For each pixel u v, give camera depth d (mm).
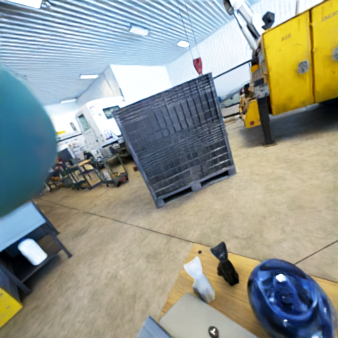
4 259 2385
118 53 8779
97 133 6376
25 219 1712
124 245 1840
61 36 5880
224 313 312
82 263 1827
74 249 2154
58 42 6074
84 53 7503
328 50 2067
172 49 11263
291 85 2361
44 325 1296
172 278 1254
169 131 2025
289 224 1303
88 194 4415
